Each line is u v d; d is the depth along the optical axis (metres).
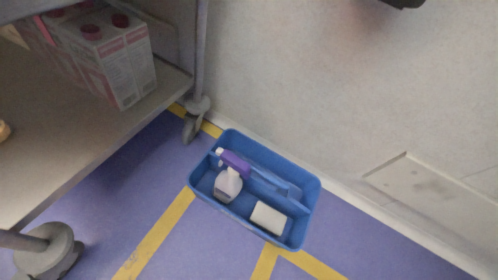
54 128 0.444
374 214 0.790
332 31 0.448
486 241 0.620
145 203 0.638
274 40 0.525
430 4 0.350
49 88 0.495
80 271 0.519
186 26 0.626
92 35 0.353
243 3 0.497
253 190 0.697
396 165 0.586
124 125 0.484
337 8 0.415
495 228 0.572
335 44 0.463
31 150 0.409
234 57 0.621
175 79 0.602
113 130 0.471
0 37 0.549
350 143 0.636
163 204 0.648
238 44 0.583
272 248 0.644
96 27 0.361
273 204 0.698
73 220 0.574
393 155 0.591
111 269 0.534
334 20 0.432
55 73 0.523
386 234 0.756
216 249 0.611
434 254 0.754
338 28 0.438
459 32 0.357
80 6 0.404
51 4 0.225
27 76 0.501
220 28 0.575
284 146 0.799
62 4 0.234
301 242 0.574
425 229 0.741
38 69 0.519
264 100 0.684
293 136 0.737
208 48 0.644
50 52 0.455
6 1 0.192
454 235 0.694
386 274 0.677
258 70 0.612
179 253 0.585
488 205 0.535
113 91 0.441
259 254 0.628
